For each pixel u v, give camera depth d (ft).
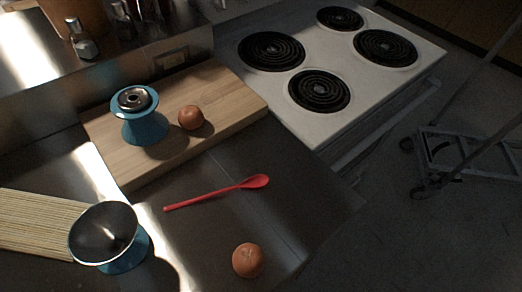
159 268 1.784
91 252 1.588
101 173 2.177
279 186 2.193
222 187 2.161
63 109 2.298
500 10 7.674
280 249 1.898
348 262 4.750
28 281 1.702
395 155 6.194
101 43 2.397
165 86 2.606
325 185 2.219
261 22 3.588
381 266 4.736
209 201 2.085
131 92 2.059
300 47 3.303
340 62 3.205
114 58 2.300
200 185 2.161
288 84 2.894
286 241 1.934
